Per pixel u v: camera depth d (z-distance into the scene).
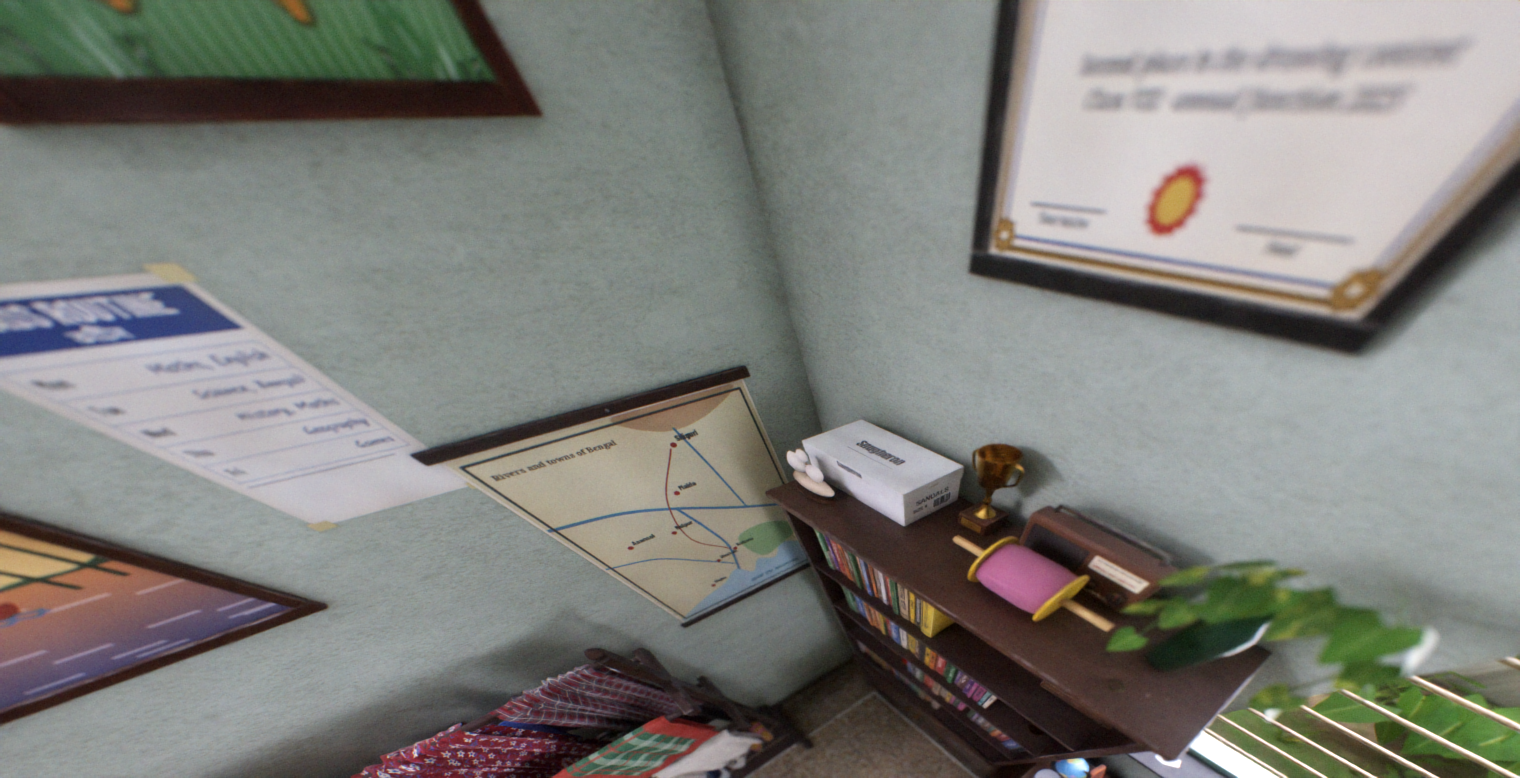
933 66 0.345
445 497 0.619
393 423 0.525
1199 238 0.309
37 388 0.370
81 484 0.422
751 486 0.959
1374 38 0.213
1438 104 0.215
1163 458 0.464
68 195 0.321
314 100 0.341
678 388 0.692
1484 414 0.286
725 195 0.552
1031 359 0.481
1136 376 0.419
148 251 0.355
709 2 0.426
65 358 0.368
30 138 0.300
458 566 0.705
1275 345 0.332
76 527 0.440
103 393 0.391
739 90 0.475
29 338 0.352
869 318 0.604
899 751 2.054
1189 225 0.308
